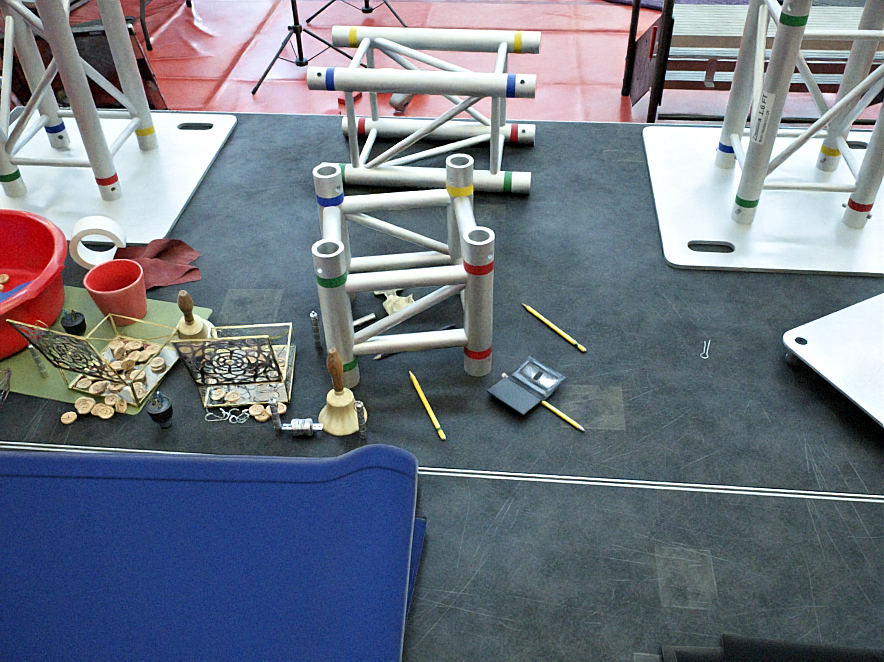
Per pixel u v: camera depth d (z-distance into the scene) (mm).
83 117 1799
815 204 1873
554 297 1652
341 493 1221
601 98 3680
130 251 1743
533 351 1532
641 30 4267
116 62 1968
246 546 1174
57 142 2128
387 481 1220
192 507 1225
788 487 1285
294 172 2042
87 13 4595
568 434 1376
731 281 1681
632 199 1921
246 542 1179
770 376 1471
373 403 1438
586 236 1811
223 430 1397
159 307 1647
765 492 1286
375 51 4122
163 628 1080
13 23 1920
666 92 3714
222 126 2213
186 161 2073
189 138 2165
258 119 2262
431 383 1473
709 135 2127
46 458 1302
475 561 1195
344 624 1041
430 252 1622
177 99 3749
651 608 1134
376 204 1517
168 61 4074
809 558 1189
